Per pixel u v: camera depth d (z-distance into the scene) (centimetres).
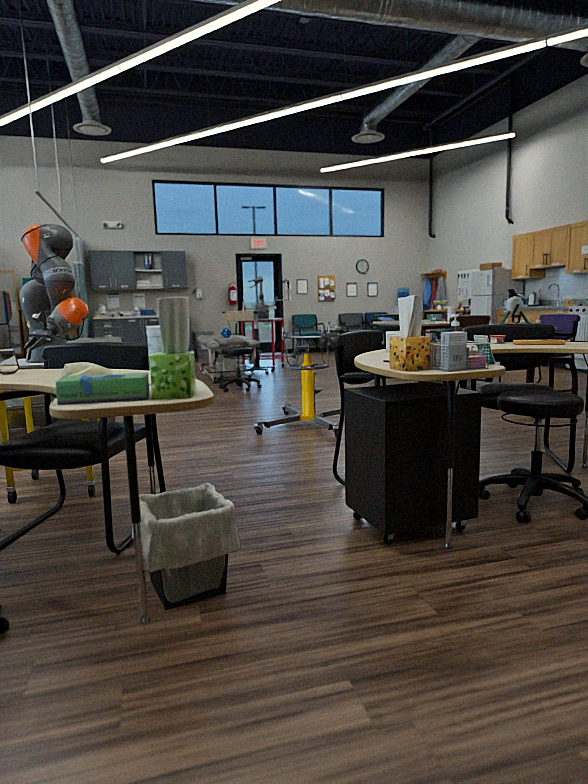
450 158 1117.7
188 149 1057.3
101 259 1012.5
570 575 193.8
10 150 974.6
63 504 279.2
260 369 806.4
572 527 234.7
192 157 1061.6
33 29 868.4
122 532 241.7
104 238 1039.7
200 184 1078.9
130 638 163.1
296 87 1096.2
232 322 1132.4
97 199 1026.0
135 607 180.1
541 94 857.1
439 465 220.3
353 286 1193.5
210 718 130.3
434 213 1193.4
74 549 225.6
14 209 990.4
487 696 135.3
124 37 893.6
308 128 1115.3
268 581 195.0
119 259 1021.2
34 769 117.0
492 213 997.0
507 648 153.8
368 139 930.4
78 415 141.5
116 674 147.0
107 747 122.4
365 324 1203.3
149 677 145.5
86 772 115.9
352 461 239.8
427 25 569.1
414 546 220.2
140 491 296.3
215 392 644.3
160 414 515.8
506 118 941.5
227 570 204.0
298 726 127.1
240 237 1110.5
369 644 157.2
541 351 290.4
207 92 992.3
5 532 245.1
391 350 208.8
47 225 254.1
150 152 1039.2
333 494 283.7
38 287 281.5
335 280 1180.8
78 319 250.8
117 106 1011.6
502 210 968.9
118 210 1039.1
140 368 254.1
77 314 249.8
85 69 680.6
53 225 255.8
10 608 181.5
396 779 112.3
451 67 611.7
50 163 995.2
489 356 215.4
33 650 158.5
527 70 883.6
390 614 172.2
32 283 281.6
